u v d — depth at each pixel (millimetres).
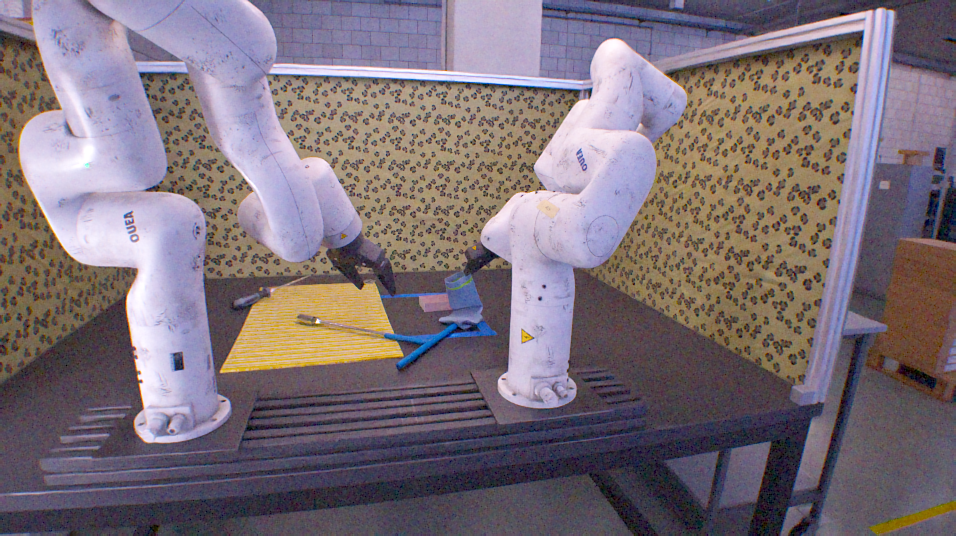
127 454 588
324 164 715
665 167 1315
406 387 813
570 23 8881
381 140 1611
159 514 624
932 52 10082
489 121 1679
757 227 1011
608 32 9065
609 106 710
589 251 633
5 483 577
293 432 669
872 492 1855
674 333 1205
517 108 1690
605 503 1833
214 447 615
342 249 808
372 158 1619
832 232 838
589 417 751
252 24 478
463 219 1745
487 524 1718
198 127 1468
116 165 510
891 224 4475
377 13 8179
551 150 897
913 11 7609
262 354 1009
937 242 2760
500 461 718
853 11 7946
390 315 1286
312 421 704
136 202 571
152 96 1414
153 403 620
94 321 1169
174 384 618
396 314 1295
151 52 5430
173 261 583
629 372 982
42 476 599
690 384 933
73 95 459
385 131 1607
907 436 2252
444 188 1701
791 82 901
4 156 860
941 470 1971
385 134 1609
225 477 629
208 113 569
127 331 1114
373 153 1615
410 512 1767
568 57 9034
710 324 1168
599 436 755
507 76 1626
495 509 1795
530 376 749
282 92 1502
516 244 727
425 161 1662
